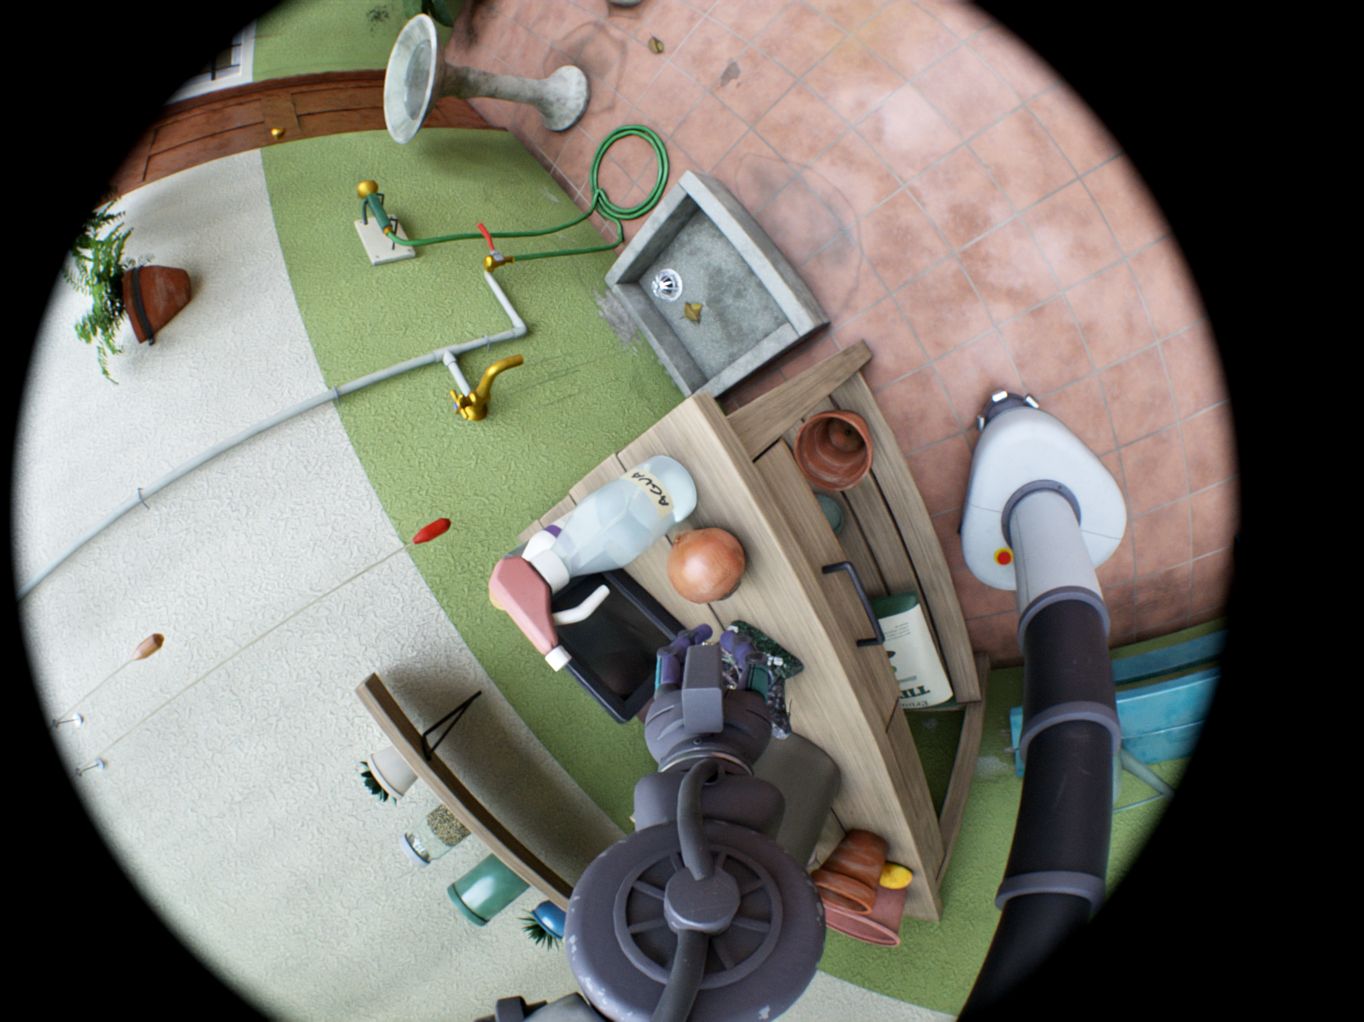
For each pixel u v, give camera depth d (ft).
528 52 2.942
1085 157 0.747
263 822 1.179
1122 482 1.551
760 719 0.477
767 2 1.427
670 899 0.179
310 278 2.129
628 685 1.451
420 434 2.385
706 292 3.455
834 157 2.123
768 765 1.356
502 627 2.341
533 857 1.787
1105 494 1.315
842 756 1.328
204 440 1.543
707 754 0.400
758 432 1.397
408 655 1.988
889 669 1.512
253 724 1.363
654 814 0.308
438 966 1.296
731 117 2.401
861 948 1.519
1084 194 0.925
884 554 2.903
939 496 2.932
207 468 1.535
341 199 2.378
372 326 2.354
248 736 1.321
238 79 1.595
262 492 1.729
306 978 0.803
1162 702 0.806
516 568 0.947
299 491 1.866
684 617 1.636
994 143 1.221
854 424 2.200
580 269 3.675
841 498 2.990
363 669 1.823
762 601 1.273
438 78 1.854
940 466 2.820
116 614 0.983
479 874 1.478
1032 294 1.642
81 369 0.905
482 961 1.445
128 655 0.980
